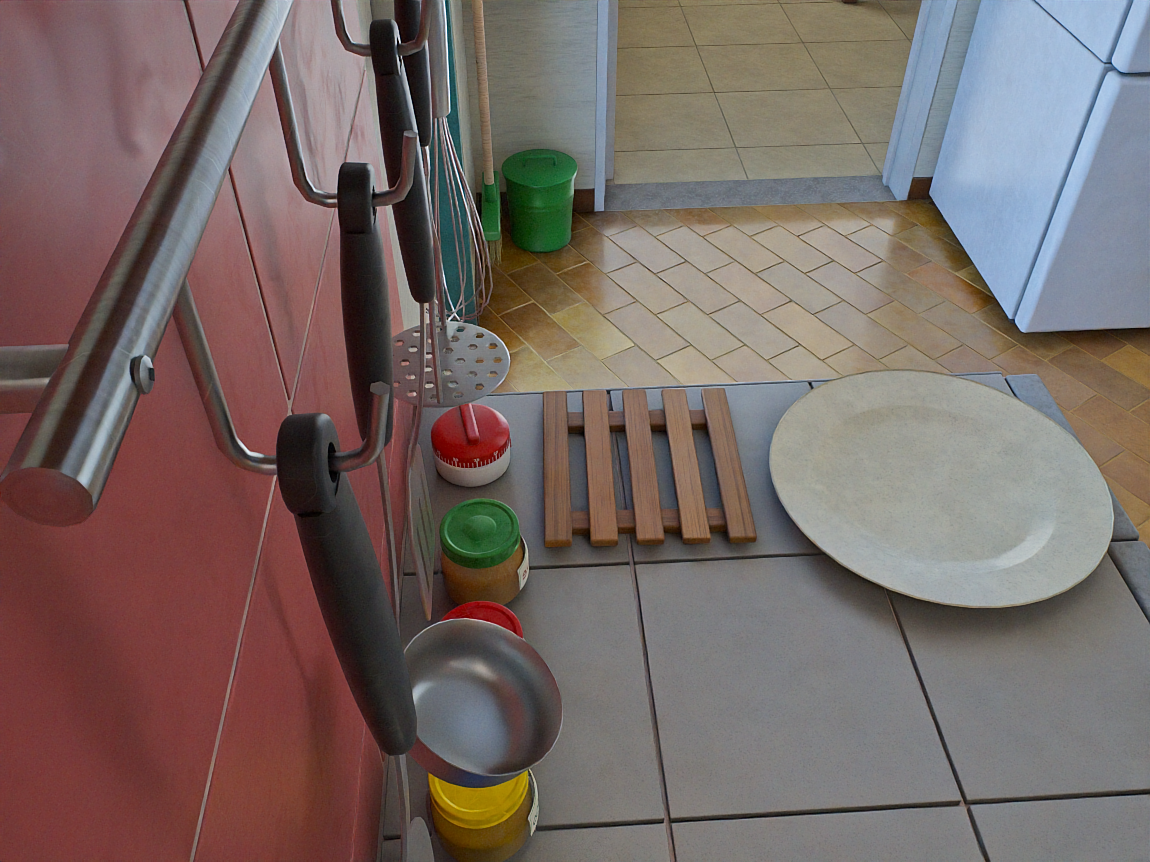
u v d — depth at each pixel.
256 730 0.360
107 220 0.250
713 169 2.993
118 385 0.141
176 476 0.290
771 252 2.662
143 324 0.152
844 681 0.696
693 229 2.746
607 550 0.784
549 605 0.746
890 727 0.670
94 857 0.227
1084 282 2.222
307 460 0.200
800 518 0.780
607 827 0.620
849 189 2.901
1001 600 0.721
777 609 0.742
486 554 0.700
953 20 2.510
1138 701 0.683
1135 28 1.842
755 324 2.426
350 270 0.295
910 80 2.699
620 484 0.846
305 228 0.481
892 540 0.783
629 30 3.791
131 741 0.250
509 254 2.659
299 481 0.201
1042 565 0.750
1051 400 0.913
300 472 0.200
